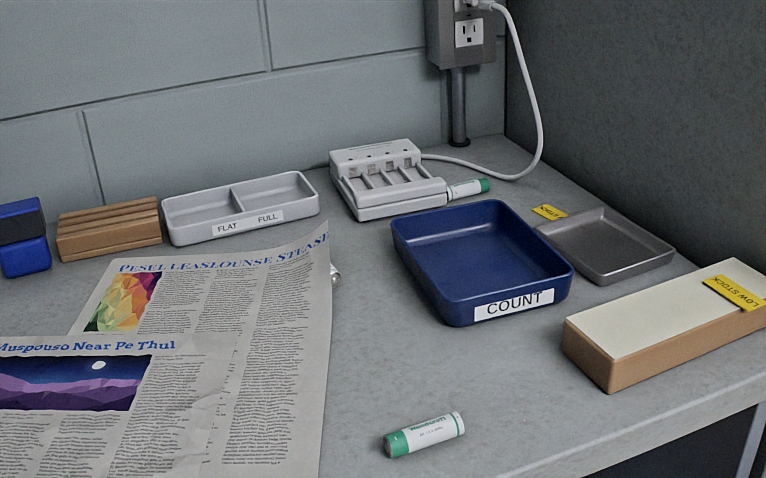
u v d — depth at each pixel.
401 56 0.826
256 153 0.813
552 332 0.539
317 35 0.781
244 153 0.808
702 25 0.552
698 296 0.514
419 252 0.650
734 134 0.546
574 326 0.495
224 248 0.683
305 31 0.775
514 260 0.629
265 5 0.748
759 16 0.495
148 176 0.779
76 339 0.559
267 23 0.756
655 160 0.647
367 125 0.847
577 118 0.753
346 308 0.584
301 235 0.697
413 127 0.870
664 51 0.603
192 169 0.794
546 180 0.776
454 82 0.841
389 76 0.831
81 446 0.451
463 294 0.587
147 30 0.715
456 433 0.441
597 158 0.735
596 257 0.624
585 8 0.696
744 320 0.505
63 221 0.695
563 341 0.510
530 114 0.844
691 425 0.469
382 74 0.827
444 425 0.439
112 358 0.535
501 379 0.496
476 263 0.628
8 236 0.626
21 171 0.726
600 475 0.803
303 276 0.616
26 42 0.676
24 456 0.443
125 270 0.654
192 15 0.725
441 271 0.620
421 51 0.832
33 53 0.683
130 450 0.448
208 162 0.797
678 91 0.598
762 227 0.538
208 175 0.804
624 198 0.705
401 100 0.849
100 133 0.741
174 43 0.731
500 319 0.558
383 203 0.705
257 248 0.679
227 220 0.693
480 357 0.519
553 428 0.450
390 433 0.436
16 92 0.692
